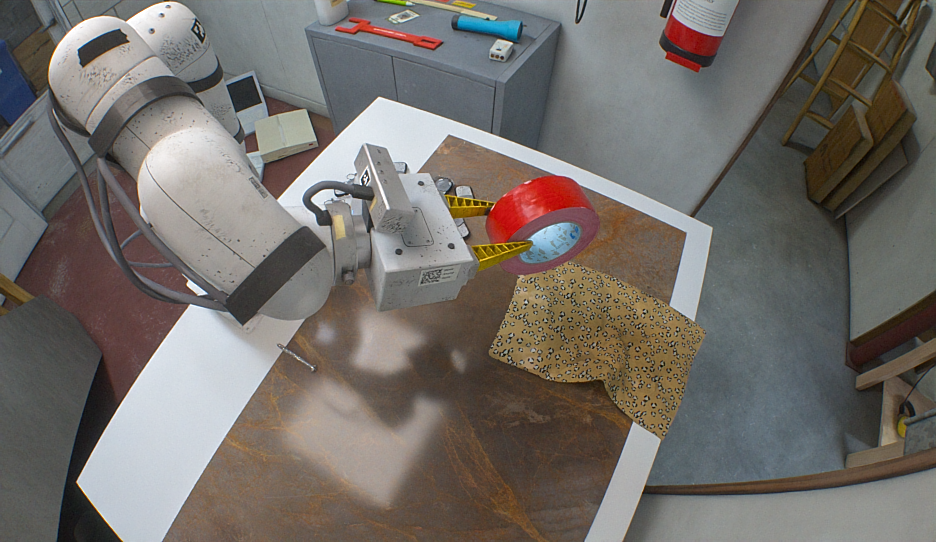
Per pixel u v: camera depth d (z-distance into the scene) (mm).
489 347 612
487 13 1091
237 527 462
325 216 322
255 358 595
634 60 1057
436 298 387
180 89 233
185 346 598
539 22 1070
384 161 336
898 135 1275
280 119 1994
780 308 1555
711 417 1329
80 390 914
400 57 991
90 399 1280
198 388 564
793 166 2033
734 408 1342
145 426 524
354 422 551
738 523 370
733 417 1324
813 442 1246
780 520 305
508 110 1022
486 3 1128
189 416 540
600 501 498
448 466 524
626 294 652
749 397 1360
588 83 1206
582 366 577
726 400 1359
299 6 1506
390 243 343
